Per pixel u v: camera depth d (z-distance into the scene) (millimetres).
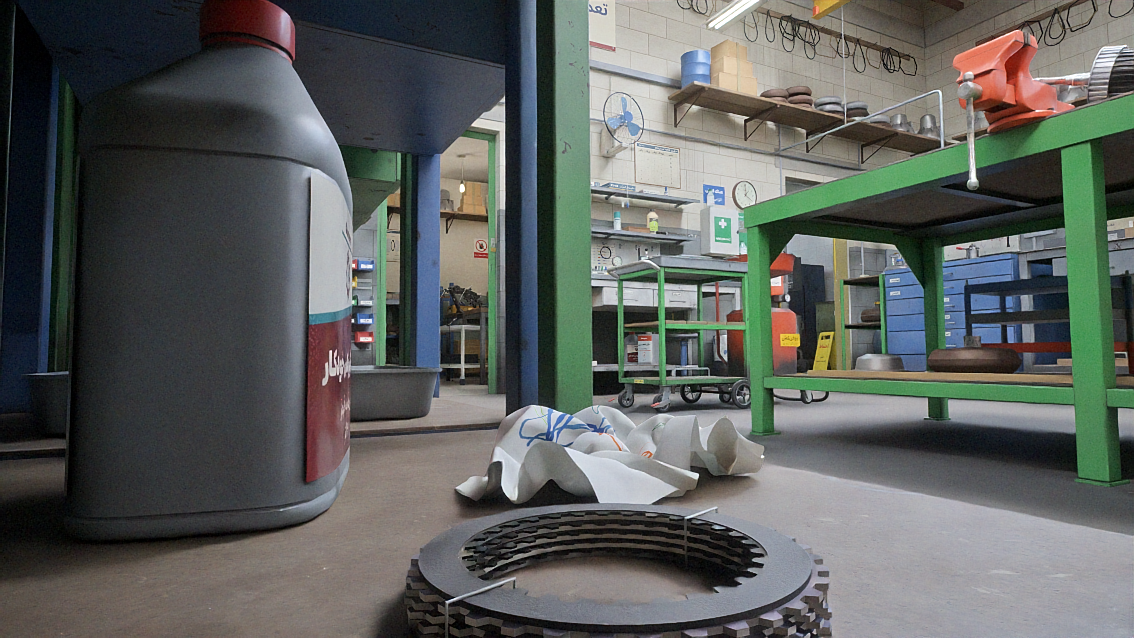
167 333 262
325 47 748
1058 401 1492
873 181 1924
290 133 282
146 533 256
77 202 264
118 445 255
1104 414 1406
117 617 184
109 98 266
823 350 7351
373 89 867
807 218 2460
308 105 311
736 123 6230
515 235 743
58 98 1006
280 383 274
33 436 619
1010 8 6810
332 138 315
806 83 6713
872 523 279
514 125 753
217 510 263
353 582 211
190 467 261
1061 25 6360
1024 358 3715
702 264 3380
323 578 215
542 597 154
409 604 175
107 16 677
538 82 694
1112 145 1703
